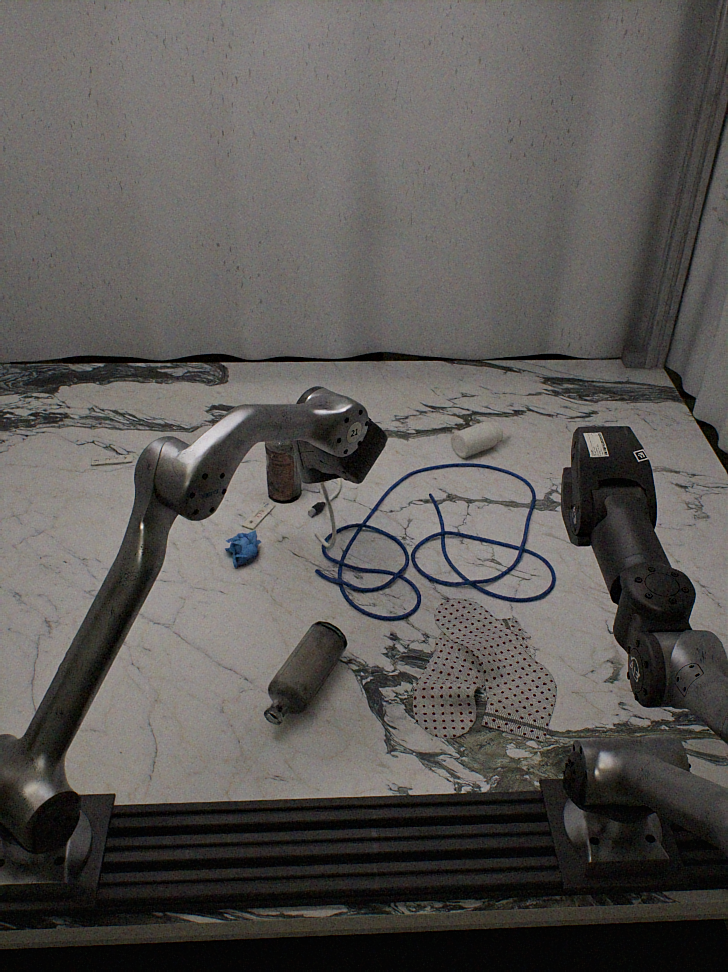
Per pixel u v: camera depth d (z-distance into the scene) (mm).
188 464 891
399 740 1156
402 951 1587
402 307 1881
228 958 1571
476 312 1866
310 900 976
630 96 1637
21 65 1567
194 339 1899
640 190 1736
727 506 1551
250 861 998
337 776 1112
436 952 1587
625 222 1771
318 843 1013
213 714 1182
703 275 1772
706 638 808
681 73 1623
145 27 1538
